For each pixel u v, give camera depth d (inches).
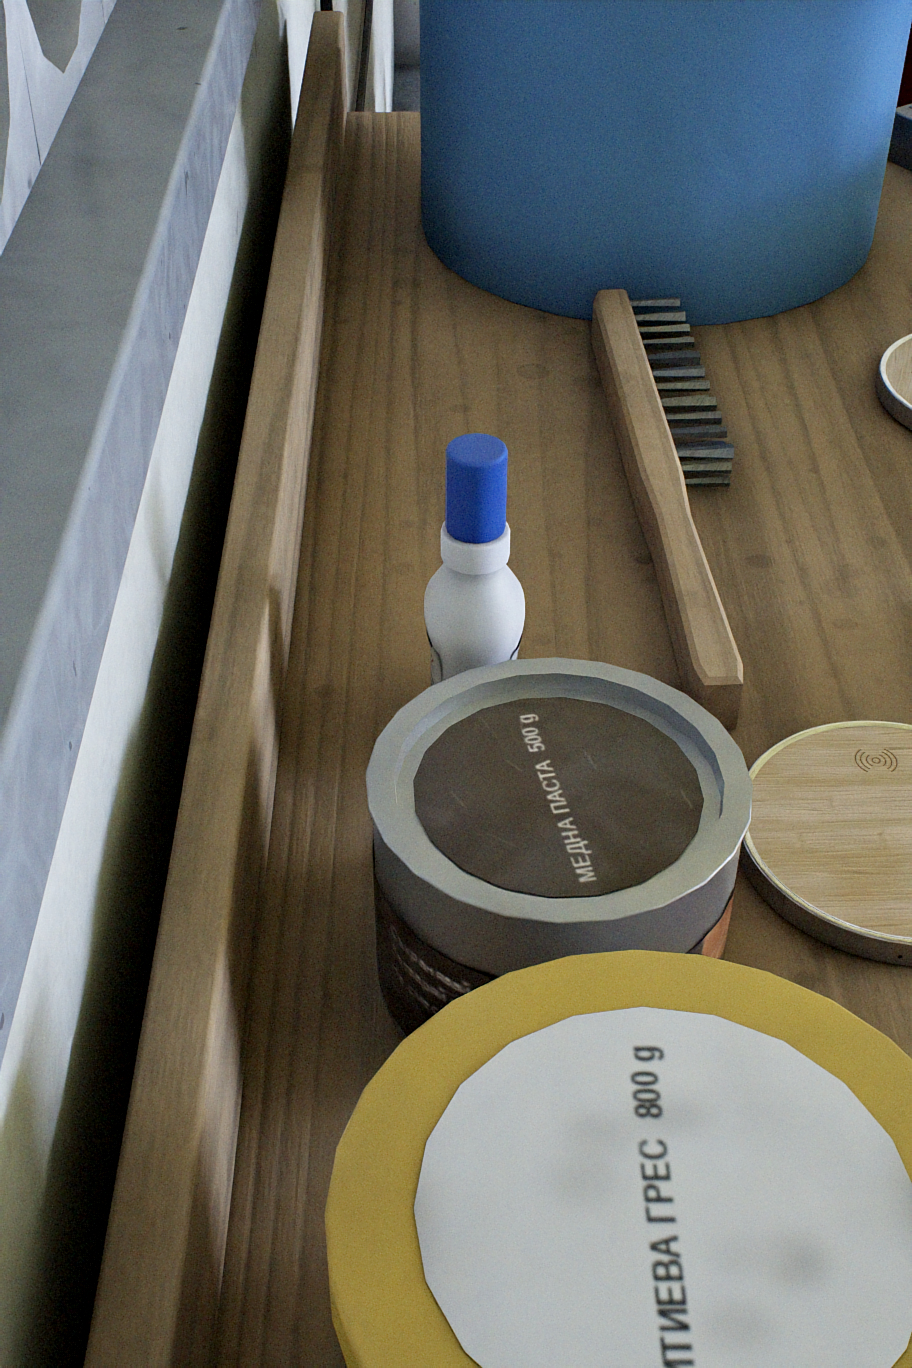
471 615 20.60
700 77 28.39
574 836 16.93
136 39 22.86
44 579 13.17
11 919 11.59
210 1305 15.33
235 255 28.53
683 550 24.14
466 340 31.01
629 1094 12.76
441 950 16.79
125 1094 18.27
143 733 19.45
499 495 19.93
